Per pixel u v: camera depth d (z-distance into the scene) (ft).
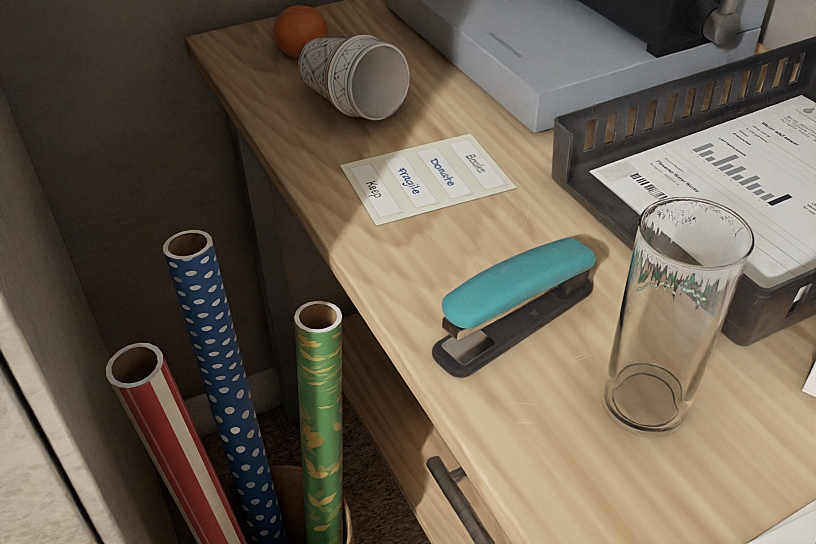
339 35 3.220
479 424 1.807
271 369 4.772
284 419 4.898
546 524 1.623
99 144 3.421
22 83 3.120
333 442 2.590
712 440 1.766
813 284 1.897
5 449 1.277
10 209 1.665
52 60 3.120
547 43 2.782
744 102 2.716
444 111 2.786
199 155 3.679
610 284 2.135
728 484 1.684
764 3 2.772
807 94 2.806
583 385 1.885
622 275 2.160
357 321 4.577
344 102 2.621
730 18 2.539
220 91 2.927
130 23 3.173
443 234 2.298
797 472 1.703
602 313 2.057
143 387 1.894
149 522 2.501
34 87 3.151
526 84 2.583
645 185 2.414
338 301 4.705
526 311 2.030
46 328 1.535
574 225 2.319
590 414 1.823
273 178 2.599
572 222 2.329
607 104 2.416
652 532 1.607
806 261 2.155
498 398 1.861
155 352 1.953
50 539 1.456
